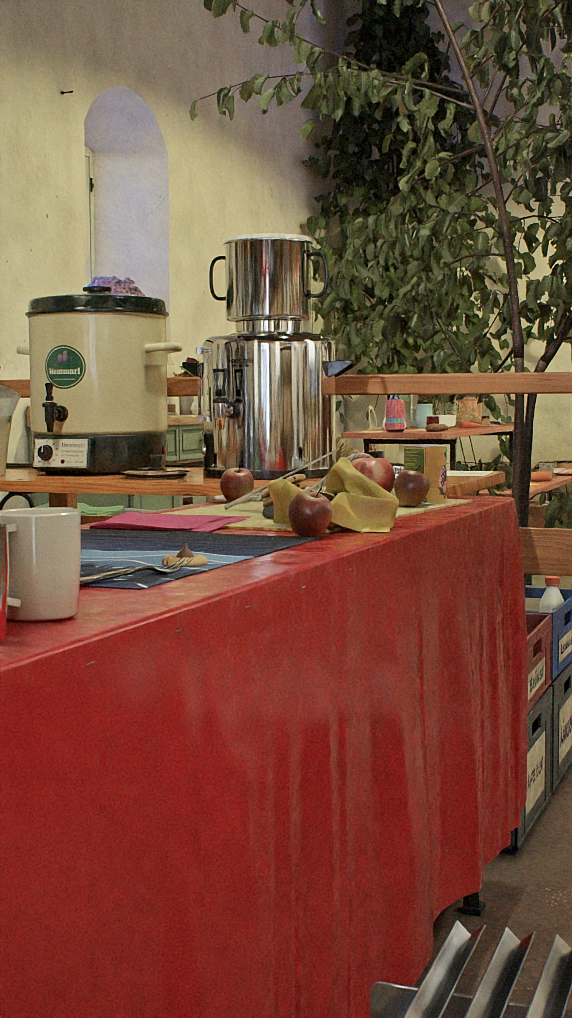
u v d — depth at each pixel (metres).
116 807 1.104
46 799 1.004
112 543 1.721
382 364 8.790
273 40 4.327
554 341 3.751
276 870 1.405
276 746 1.410
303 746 1.486
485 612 2.260
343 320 8.719
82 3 5.849
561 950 1.086
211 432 3.298
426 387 3.646
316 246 8.766
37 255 5.548
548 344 4.062
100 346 3.414
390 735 1.761
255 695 1.357
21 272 5.436
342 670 1.598
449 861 2.081
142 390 3.476
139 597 1.265
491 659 2.287
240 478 2.321
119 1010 1.116
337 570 1.587
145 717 1.147
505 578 2.410
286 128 8.234
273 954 1.379
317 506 1.777
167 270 6.770
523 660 2.494
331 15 8.952
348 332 4.275
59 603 1.128
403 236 3.628
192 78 6.939
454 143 8.962
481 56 3.585
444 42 8.945
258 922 1.335
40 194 5.556
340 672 1.592
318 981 1.523
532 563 3.645
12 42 5.342
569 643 3.285
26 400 5.490
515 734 2.469
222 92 3.847
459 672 2.090
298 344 3.219
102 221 6.704
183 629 1.210
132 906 1.134
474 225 8.688
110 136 6.594
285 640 1.434
